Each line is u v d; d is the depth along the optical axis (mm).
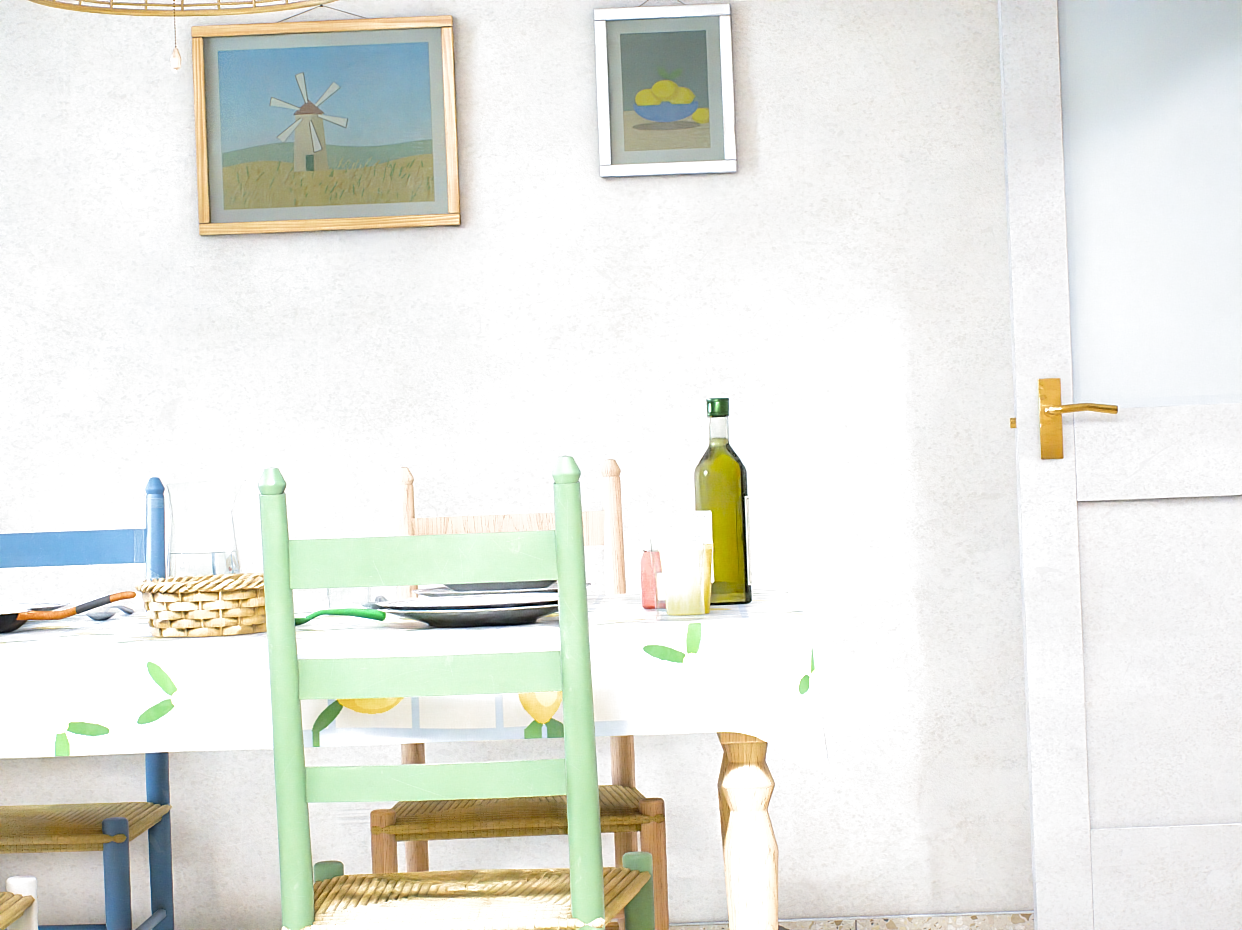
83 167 5664
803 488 5629
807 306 5629
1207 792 5490
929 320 5624
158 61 5661
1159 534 5492
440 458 5646
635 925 3672
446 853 5644
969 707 5620
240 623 3667
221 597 3641
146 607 3710
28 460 5665
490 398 5644
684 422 5635
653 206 5637
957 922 5608
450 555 3273
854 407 5627
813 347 5629
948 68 5624
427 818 4289
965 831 5620
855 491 5626
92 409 5662
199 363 5657
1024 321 5481
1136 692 5492
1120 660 5492
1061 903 5478
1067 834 5478
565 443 5640
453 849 5643
